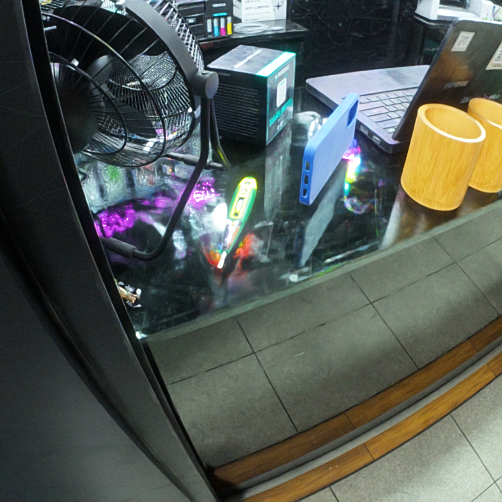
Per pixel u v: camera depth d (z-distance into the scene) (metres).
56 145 0.172
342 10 1.431
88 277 0.144
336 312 0.497
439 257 0.531
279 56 0.517
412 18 1.573
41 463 0.207
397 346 0.711
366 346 0.631
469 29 0.360
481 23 0.356
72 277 0.141
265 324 0.441
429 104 0.448
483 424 1.220
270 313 0.430
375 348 0.659
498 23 0.366
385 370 0.787
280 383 0.579
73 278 0.141
